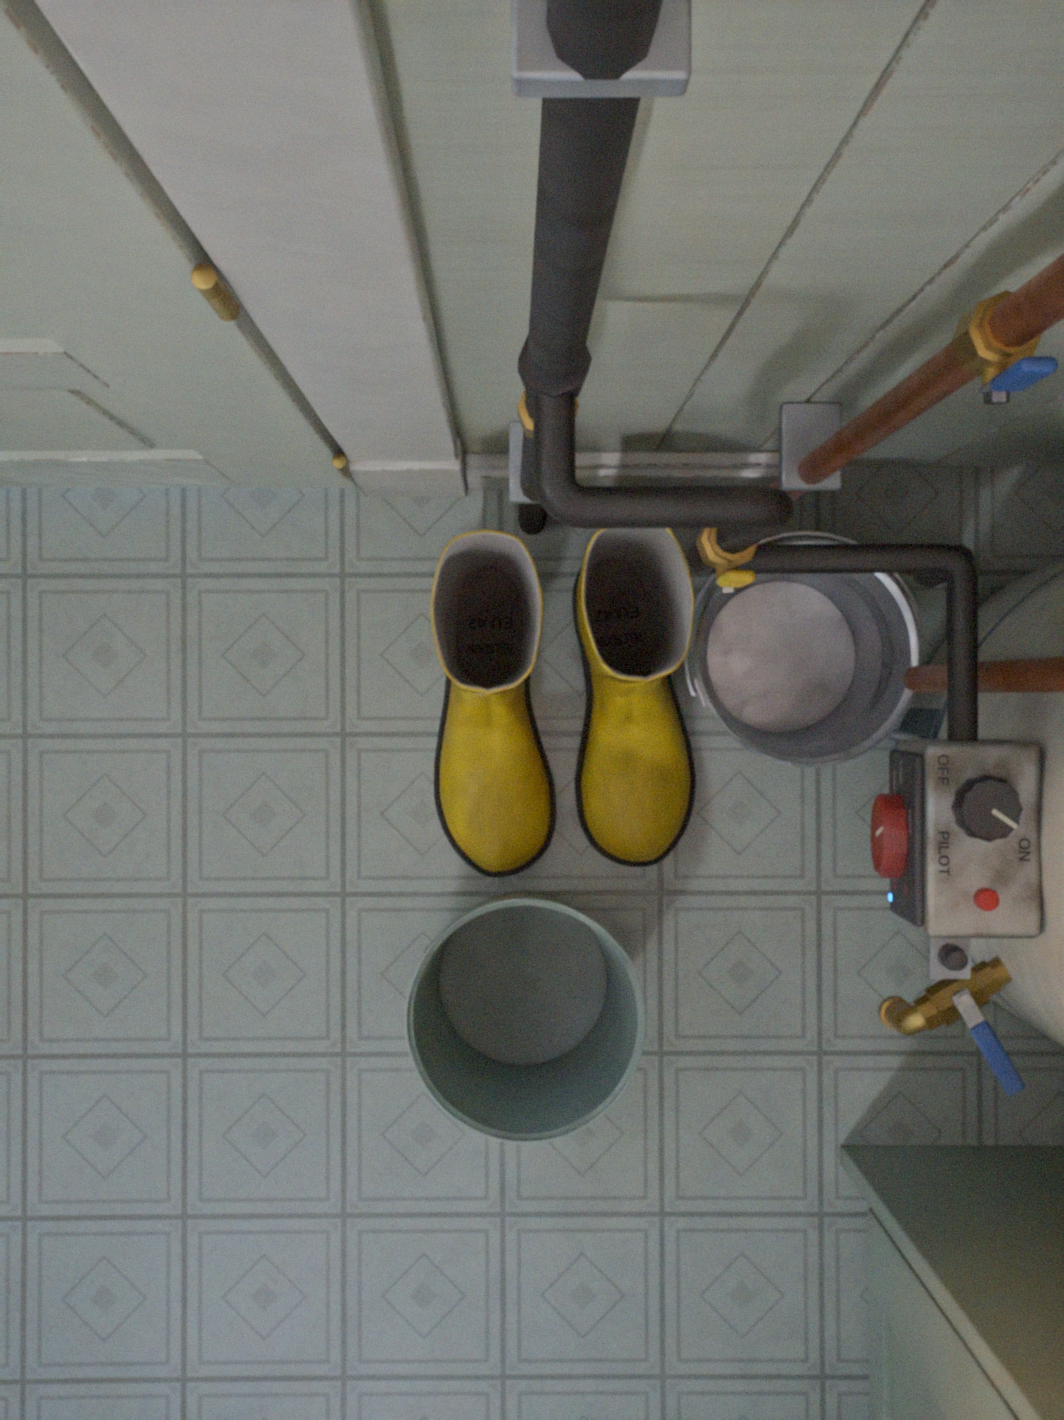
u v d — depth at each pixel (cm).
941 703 184.2
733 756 203.2
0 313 115.1
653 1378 203.2
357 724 203.2
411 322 111.4
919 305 118.6
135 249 93.6
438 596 171.9
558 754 203.2
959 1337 150.6
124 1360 203.2
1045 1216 175.8
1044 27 69.4
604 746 196.5
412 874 203.2
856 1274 203.2
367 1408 203.2
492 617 199.7
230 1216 203.2
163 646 203.2
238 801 203.2
